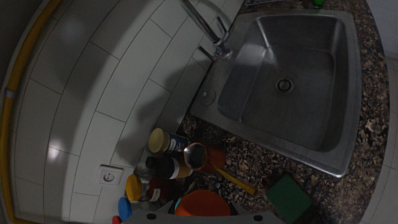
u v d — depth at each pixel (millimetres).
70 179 262
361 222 284
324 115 342
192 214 117
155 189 355
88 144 297
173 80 446
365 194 102
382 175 315
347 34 219
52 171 221
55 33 179
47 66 187
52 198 213
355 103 180
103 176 332
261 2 469
